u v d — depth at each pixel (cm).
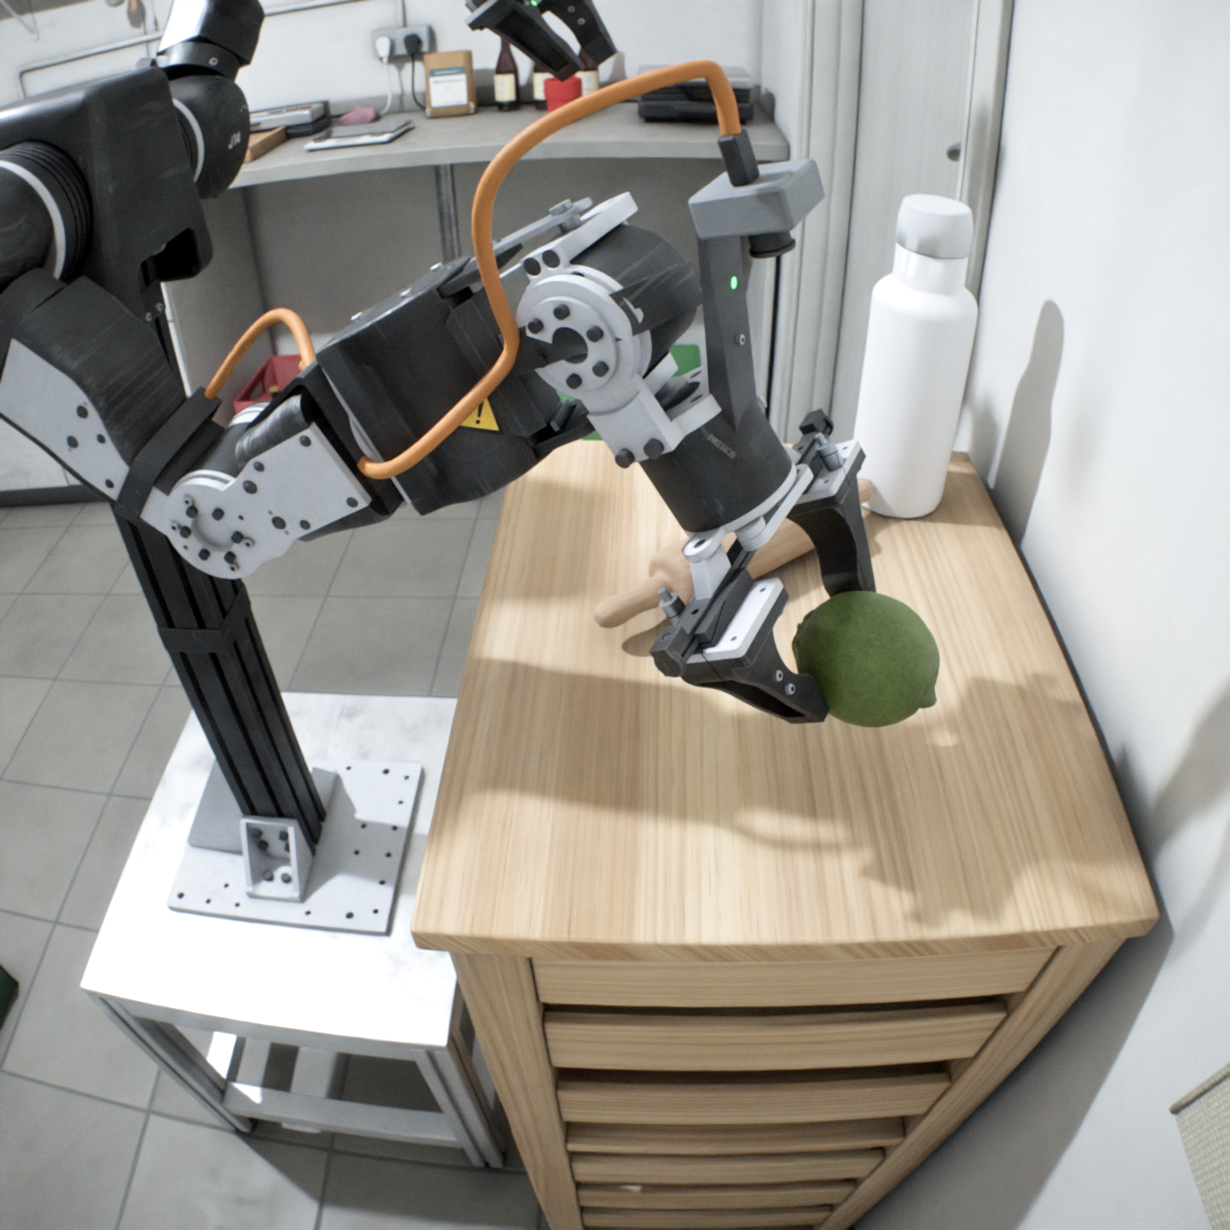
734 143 26.9
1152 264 41.2
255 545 41.9
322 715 109.2
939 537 62.0
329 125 203.5
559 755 48.2
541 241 234.2
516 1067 53.5
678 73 25.5
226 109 58.1
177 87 56.3
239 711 78.6
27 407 39.1
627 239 33.6
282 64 200.5
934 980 44.5
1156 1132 36.7
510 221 230.7
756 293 203.5
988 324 68.2
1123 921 38.3
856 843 43.2
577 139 166.4
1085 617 52.6
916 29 102.4
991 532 62.4
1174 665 41.4
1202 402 37.8
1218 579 37.2
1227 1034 32.5
